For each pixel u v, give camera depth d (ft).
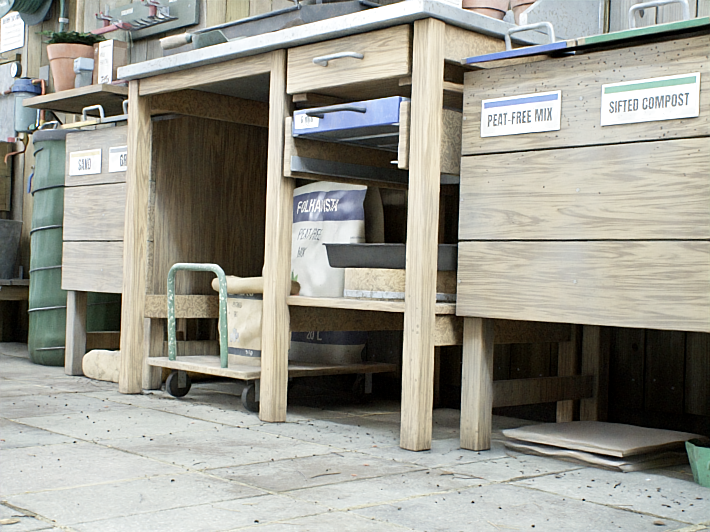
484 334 6.649
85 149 10.196
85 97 11.438
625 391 7.656
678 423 7.399
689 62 5.558
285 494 5.192
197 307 9.532
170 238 9.503
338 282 8.754
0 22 15.376
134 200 9.018
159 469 5.713
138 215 9.046
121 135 9.717
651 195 5.698
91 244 10.067
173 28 11.972
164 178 9.446
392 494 5.254
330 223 9.039
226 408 8.317
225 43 7.945
